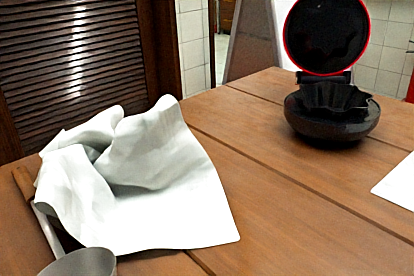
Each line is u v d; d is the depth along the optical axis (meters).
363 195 0.432
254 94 0.726
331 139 0.511
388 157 0.503
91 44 1.730
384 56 2.239
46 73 1.626
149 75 1.999
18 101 1.598
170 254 0.362
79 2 1.614
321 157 0.510
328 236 0.375
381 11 2.158
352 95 0.576
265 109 0.660
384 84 2.301
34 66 1.583
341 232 0.379
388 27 2.159
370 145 0.533
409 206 0.409
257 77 0.815
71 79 1.713
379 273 0.332
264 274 0.336
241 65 2.045
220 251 0.363
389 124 0.589
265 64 2.201
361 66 2.378
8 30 1.474
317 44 0.590
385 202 0.419
